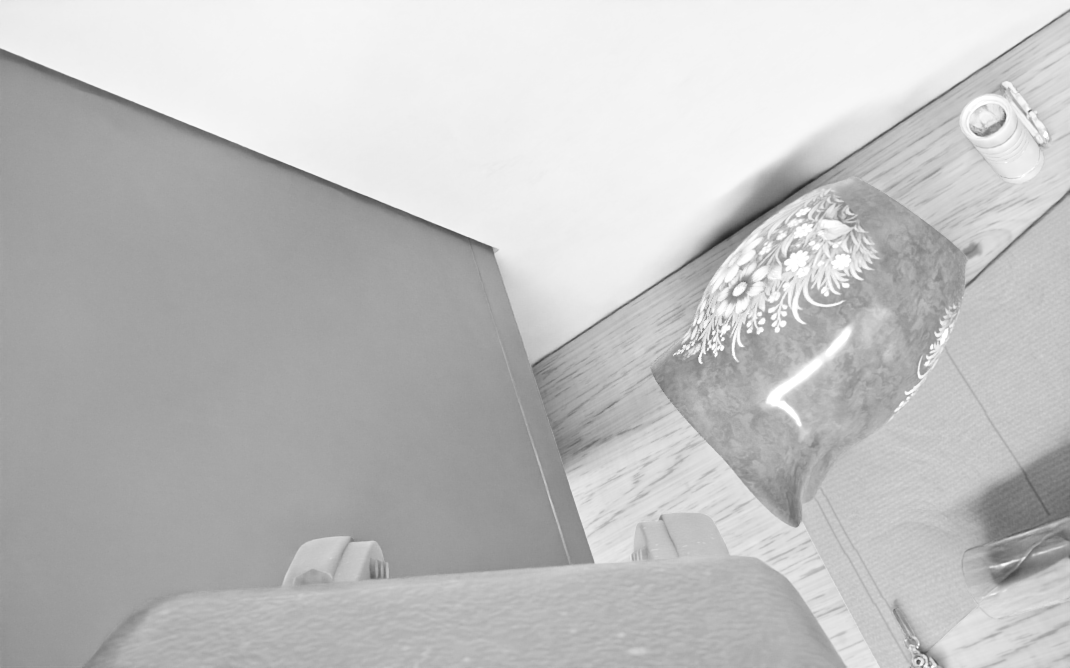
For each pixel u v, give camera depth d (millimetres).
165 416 284
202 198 345
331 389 343
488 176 433
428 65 366
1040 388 418
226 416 301
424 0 339
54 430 255
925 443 444
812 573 467
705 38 396
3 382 251
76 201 301
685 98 425
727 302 413
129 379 281
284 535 294
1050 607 401
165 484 272
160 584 255
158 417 282
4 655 218
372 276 397
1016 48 457
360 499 326
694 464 518
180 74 336
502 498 385
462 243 466
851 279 387
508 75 382
